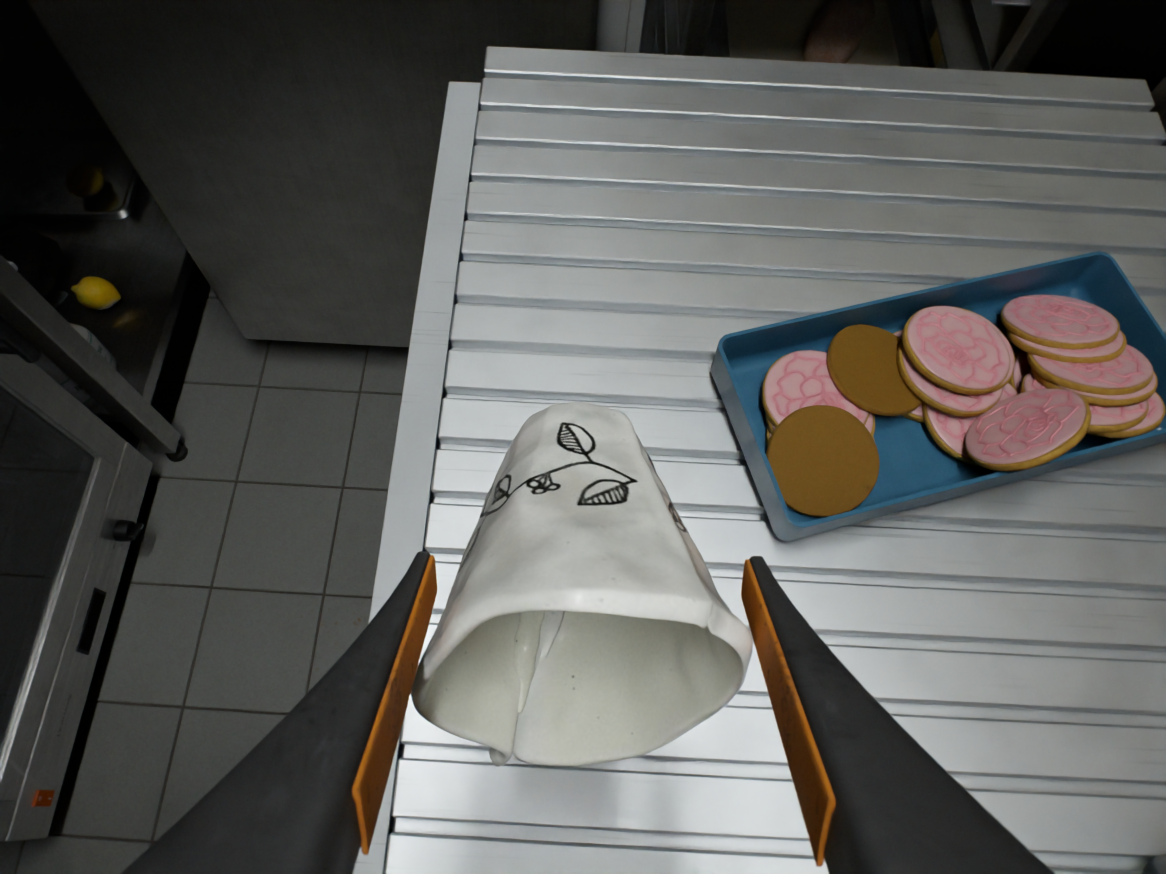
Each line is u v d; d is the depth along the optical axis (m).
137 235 1.460
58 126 1.572
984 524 0.565
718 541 0.549
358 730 0.142
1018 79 0.741
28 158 1.519
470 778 0.485
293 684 1.322
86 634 1.228
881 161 0.703
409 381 0.603
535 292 0.634
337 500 1.459
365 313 1.372
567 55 0.747
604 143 0.702
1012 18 1.495
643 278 0.641
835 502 0.544
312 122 0.979
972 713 0.515
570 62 0.744
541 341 0.615
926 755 0.136
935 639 0.530
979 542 0.551
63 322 1.100
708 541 0.549
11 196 1.480
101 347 1.291
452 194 0.679
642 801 0.480
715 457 0.586
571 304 0.637
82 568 1.212
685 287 0.638
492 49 0.750
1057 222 0.670
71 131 1.531
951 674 0.513
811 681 0.153
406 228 1.156
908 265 0.650
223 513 1.446
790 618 0.172
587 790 0.482
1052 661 0.517
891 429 0.578
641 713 0.225
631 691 0.230
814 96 0.729
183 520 1.439
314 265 1.252
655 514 0.199
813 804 0.136
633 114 0.723
